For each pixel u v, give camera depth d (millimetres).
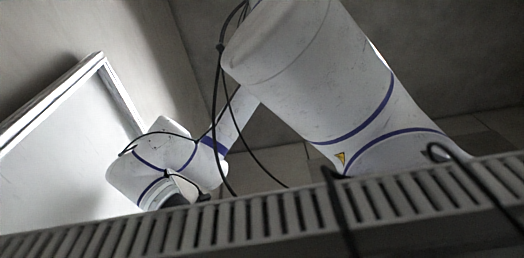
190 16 1736
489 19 1843
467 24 1856
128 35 1102
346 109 332
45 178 577
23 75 601
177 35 1735
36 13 666
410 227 179
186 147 738
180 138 721
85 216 662
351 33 310
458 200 180
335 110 331
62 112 660
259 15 341
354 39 312
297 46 283
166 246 193
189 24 1765
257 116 2224
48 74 669
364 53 322
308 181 2026
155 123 718
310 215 192
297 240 181
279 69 296
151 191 682
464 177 193
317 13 280
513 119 2162
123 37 1060
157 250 193
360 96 328
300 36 279
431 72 2062
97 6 925
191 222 206
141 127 939
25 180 533
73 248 207
